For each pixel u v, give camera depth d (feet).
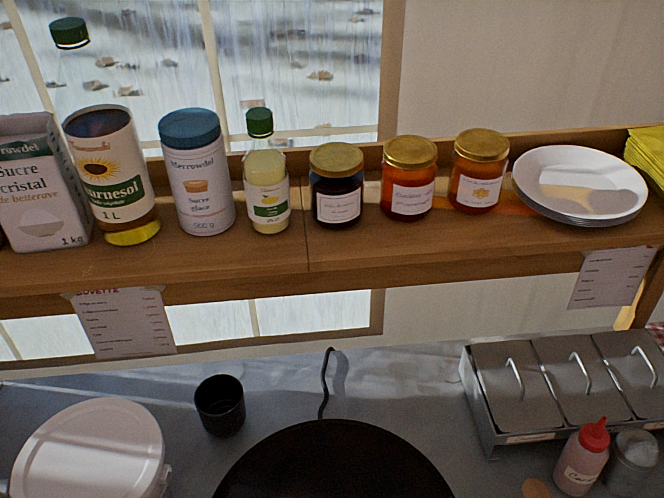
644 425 3.121
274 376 3.675
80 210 2.396
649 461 2.835
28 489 2.524
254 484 2.644
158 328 3.358
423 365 3.718
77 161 2.176
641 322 3.701
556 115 3.296
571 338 3.505
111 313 3.237
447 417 3.435
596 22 2.951
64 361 4.246
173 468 3.226
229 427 3.250
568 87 3.184
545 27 2.946
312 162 2.329
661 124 2.836
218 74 2.923
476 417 3.354
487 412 3.152
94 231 2.530
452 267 3.266
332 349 3.812
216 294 3.224
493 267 3.299
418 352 3.797
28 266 2.370
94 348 3.419
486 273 3.326
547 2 2.862
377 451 2.754
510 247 2.421
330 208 2.397
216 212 2.422
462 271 3.296
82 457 2.631
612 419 3.091
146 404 3.538
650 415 3.105
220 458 3.266
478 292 4.239
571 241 2.433
